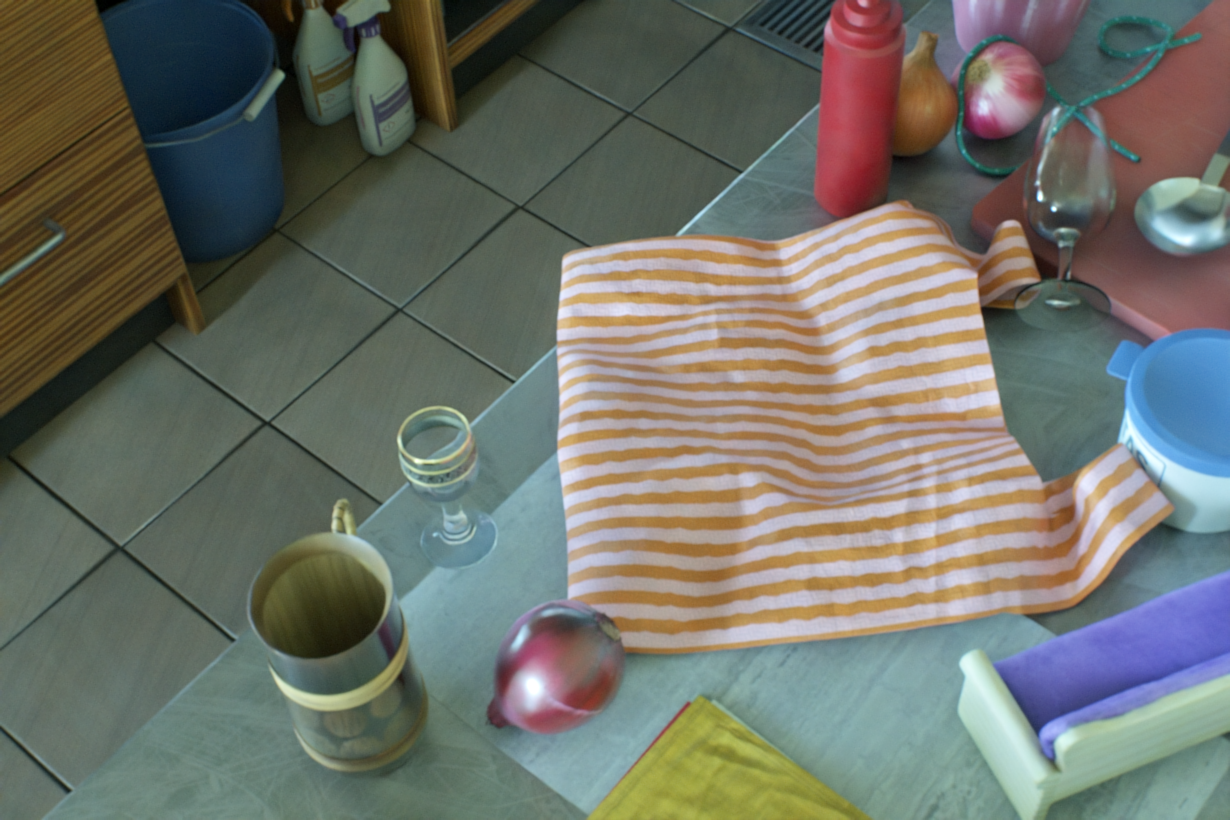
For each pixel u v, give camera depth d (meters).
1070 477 1.089
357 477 2.201
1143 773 0.970
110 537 2.162
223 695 1.031
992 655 1.022
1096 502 1.035
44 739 1.982
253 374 2.319
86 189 2.041
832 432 1.130
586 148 2.571
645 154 2.553
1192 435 1.023
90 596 2.104
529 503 1.109
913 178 1.282
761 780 0.975
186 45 2.460
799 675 1.020
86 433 2.268
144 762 1.006
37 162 1.961
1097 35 1.368
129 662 2.042
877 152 1.208
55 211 2.020
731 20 2.740
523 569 1.077
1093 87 1.335
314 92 2.571
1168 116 1.289
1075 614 1.039
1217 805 0.957
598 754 0.994
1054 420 1.132
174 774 1.000
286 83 2.695
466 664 1.036
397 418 2.259
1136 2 1.398
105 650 2.054
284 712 1.022
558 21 2.760
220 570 2.120
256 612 0.907
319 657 1.005
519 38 2.697
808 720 1.001
